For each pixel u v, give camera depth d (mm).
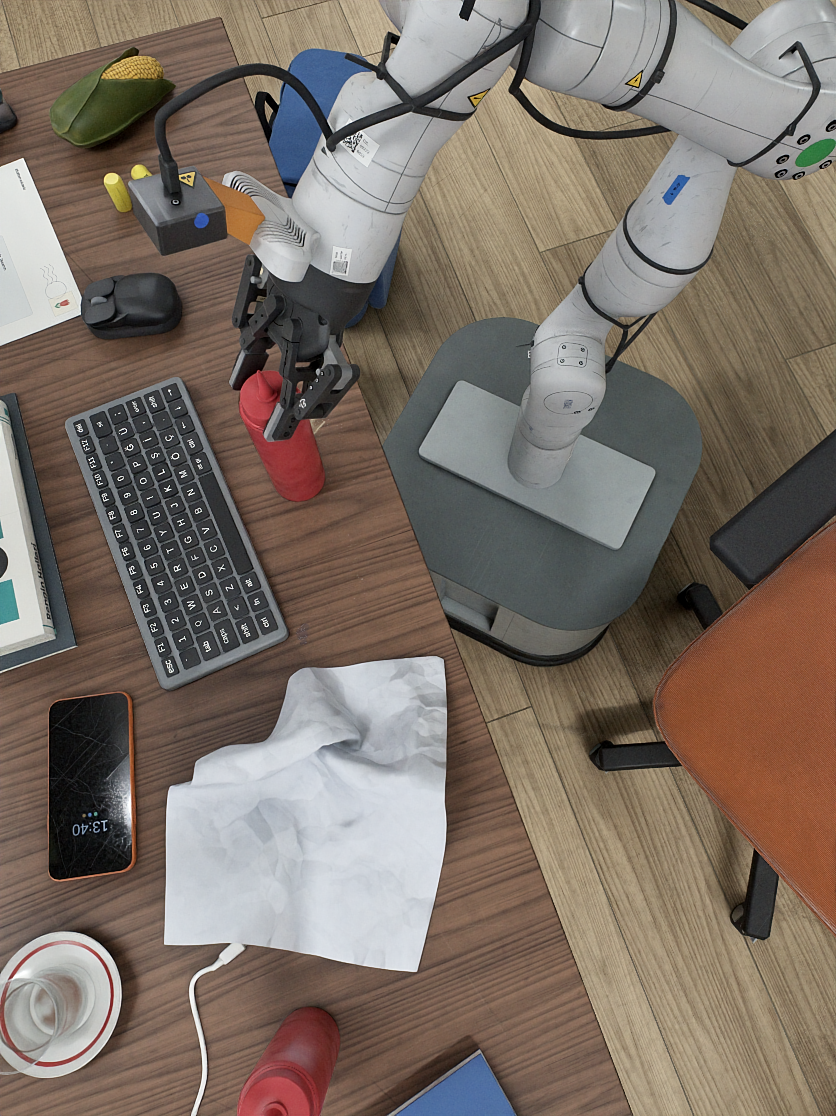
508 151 1854
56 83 966
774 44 595
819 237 1787
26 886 708
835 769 999
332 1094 663
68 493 815
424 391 1339
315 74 1388
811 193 1821
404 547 799
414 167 510
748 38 609
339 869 709
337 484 818
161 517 789
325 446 831
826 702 1024
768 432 1650
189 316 875
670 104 548
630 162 1845
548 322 990
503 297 1741
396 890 696
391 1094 663
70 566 792
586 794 1442
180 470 804
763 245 1781
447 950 694
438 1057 670
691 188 729
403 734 714
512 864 714
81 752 732
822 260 1770
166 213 464
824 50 584
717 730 1014
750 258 1771
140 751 741
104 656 767
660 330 1719
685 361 1697
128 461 806
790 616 1058
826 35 588
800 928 1380
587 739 1470
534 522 1273
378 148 495
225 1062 669
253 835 707
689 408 1331
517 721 1479
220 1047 672
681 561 1569
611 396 1337
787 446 1641
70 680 760
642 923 1381
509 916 702
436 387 1341
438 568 1250
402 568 793
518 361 1356
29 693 756
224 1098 662
